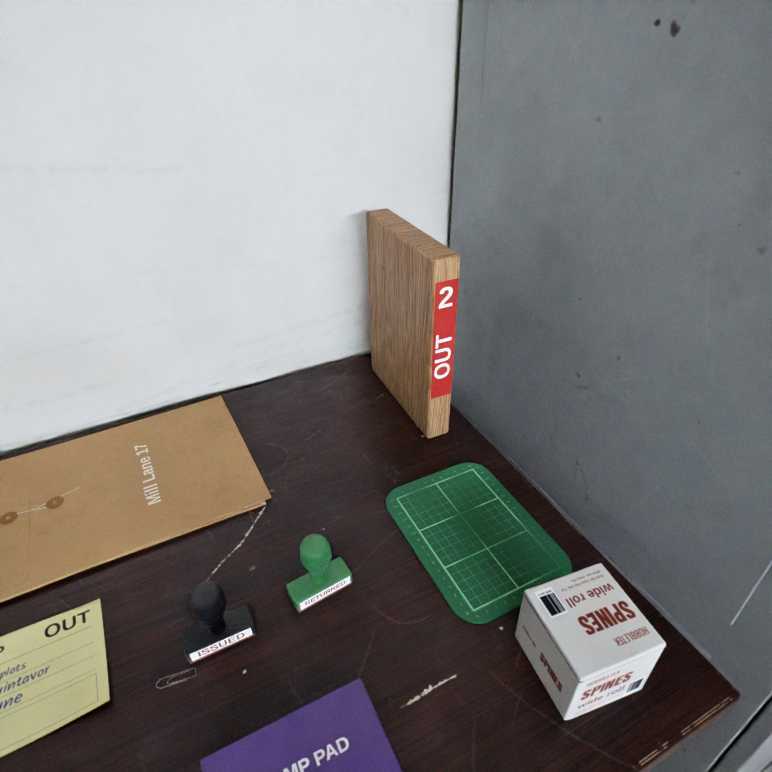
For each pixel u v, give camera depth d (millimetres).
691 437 509
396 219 637
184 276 668
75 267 608
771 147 381
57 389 669
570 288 599
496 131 639
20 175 542
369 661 445
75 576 517
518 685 427
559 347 643
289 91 614
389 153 707
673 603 591
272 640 461
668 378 514
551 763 383
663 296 494
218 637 447
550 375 672
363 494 598
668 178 458
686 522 542
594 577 429
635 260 511
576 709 395
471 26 631
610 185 514
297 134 642
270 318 753
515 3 559
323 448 662
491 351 779
